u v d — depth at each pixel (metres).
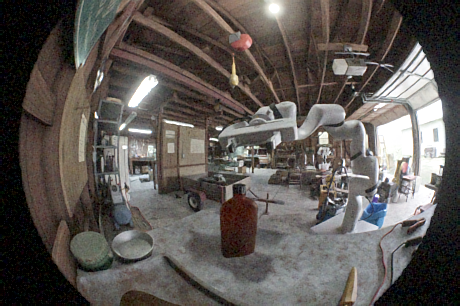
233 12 1.069
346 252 0.134
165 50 1.532
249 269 0.186
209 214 0.489
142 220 0.916
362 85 1.493
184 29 1.165
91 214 0.386
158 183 2.772
